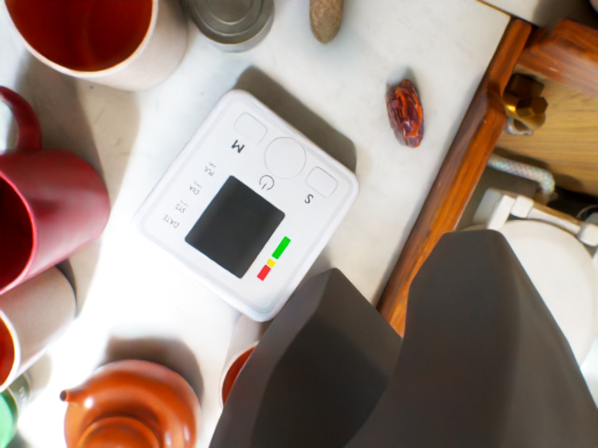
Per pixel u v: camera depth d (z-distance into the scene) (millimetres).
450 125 315
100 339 346
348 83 306
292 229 286
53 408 359
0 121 305
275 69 303
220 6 269
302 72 304
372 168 321
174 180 271
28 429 363
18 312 265
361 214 329
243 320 314
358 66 304
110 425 295
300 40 299
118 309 341
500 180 1049
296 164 286
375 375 149
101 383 311
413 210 329
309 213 288
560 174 867
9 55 296
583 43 275
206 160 275
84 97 303
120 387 309
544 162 805
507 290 95
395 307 315
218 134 276
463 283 103
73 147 311
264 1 269
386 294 337
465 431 73
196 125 310
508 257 107
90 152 312
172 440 317
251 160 281
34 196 230
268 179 283
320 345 133
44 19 253
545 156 745
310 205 288
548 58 300
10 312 260
